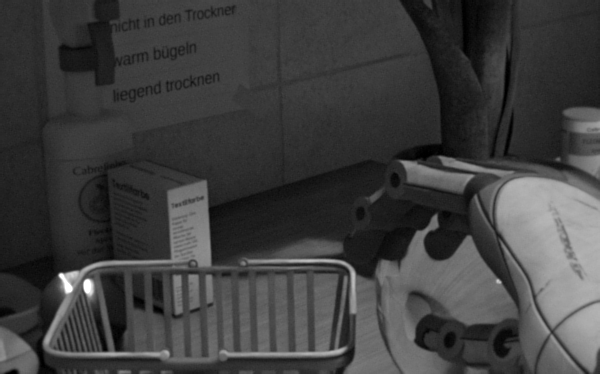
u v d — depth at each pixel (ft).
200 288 2.677
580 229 1.521
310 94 4.026
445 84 2.992
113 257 3.230
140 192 3.034
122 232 3.135
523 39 4.695
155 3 3.545
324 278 3.273
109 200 3.184
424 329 1.850
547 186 1.592
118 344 2.852
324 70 4.045
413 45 4.298
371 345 2.884
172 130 3.689
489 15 2.936
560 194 1.583
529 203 1.544
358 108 4.184
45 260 3.443
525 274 1.478
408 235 1.886
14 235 3.402
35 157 3.395
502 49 2.983
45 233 3.468
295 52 3.945
